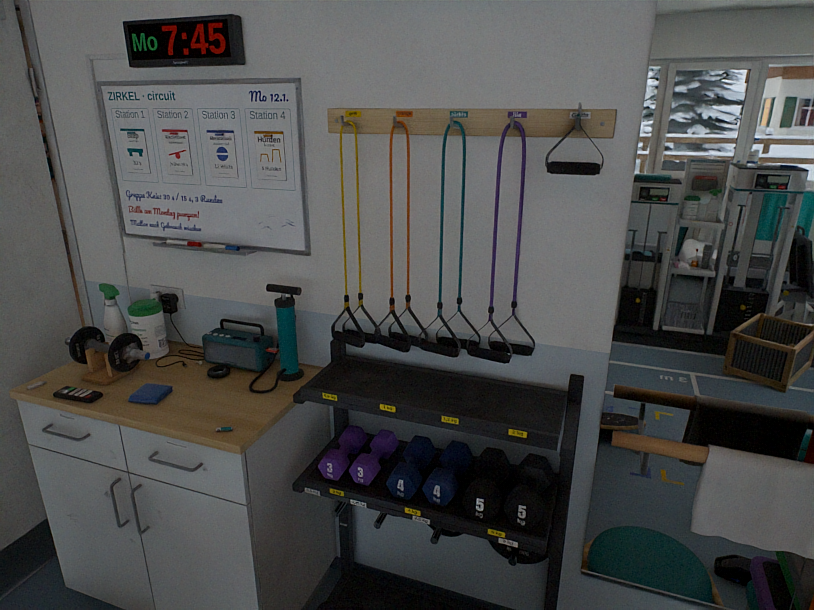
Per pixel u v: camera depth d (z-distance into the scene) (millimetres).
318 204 1742
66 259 2158
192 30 1652
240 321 1929
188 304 2064
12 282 1972
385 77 1543
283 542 1776
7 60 1868
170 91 1789
